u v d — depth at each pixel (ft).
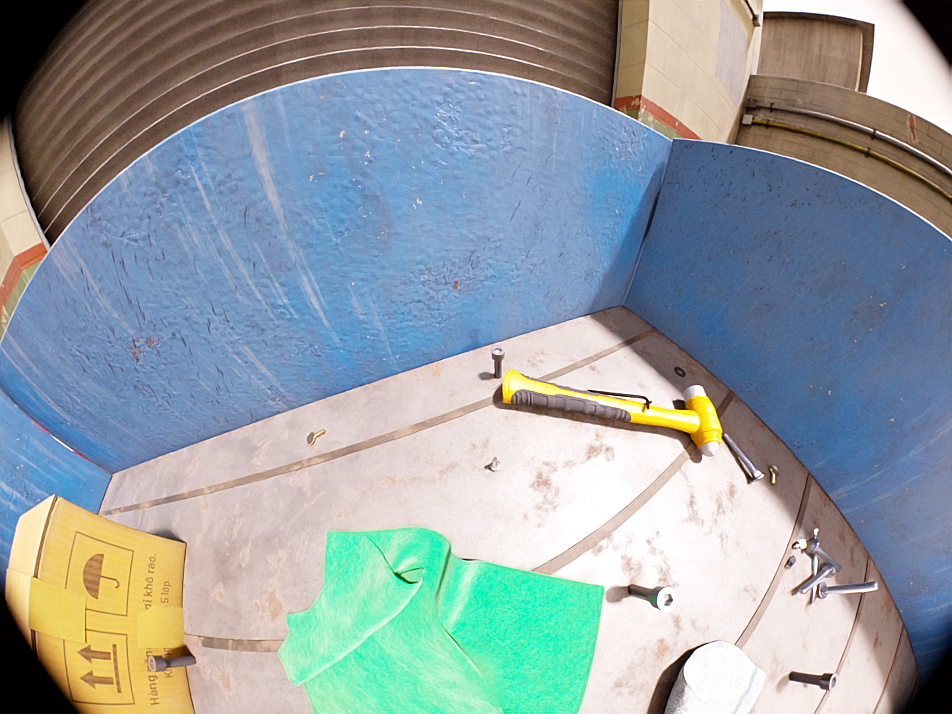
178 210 0.237
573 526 0.561
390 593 0.360
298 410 0.872
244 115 0.211
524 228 0.834
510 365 1.081
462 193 0.648
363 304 0.762
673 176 0.790
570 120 0.562
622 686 0.197
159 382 0.413
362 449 0.752
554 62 1.489
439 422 0.851
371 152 0.449
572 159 0.681
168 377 0.436
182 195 0.224
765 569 0.291
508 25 1.048
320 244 0.553
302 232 0.501
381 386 0.993
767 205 0.458
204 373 0.539
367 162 0.463
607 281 1.287
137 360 0.313
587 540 0.521
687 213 0.823
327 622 0.302
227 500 0.502
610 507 0.589
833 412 0.363
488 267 0.897
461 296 0.939
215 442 0.676
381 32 0.819
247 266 0.461
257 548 0.416
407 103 0.389
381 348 0.929
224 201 0.315
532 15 0.972
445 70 0.351
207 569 0.287
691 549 0.435
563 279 1.121
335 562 0.448
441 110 0.436
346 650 0.252
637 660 0.243
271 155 0.320
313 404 0.903
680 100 1.631
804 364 0.487
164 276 0.293
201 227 0.309
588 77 1.692
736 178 0.524
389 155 0.476
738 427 0.720
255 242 0.436
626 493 0.615
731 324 0.806
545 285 1.098
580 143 0.639
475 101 0.444
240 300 0.503
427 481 0.682
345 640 0.265
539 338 1.230
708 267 0.835
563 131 0.589
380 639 0.307
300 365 0.778
